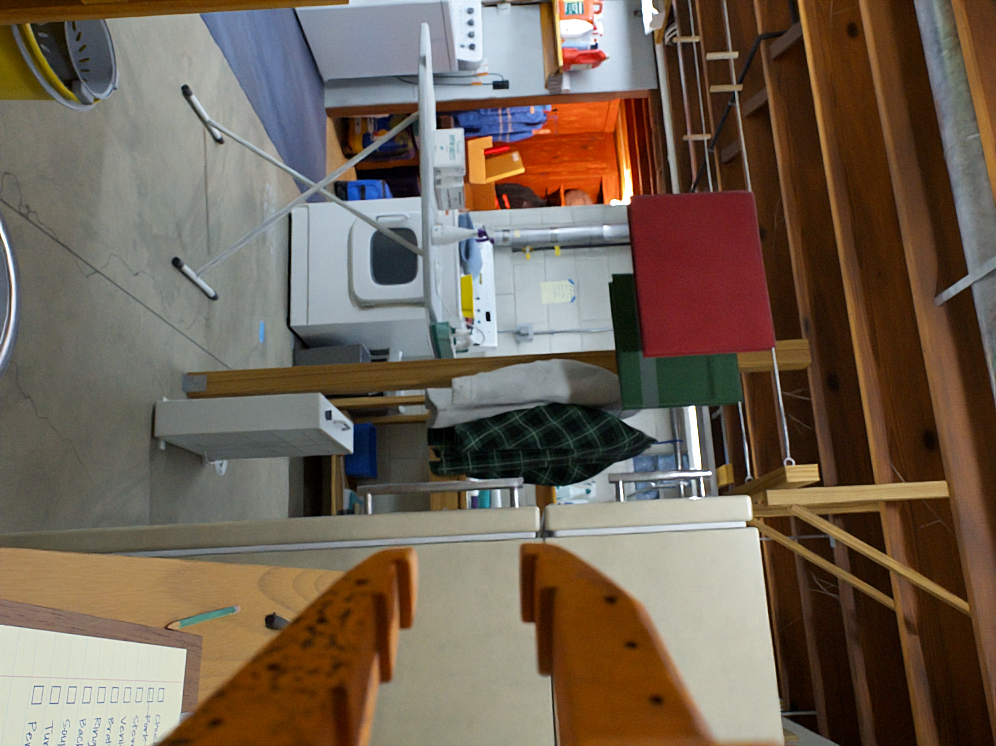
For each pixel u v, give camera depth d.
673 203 2.093
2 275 0.190
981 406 2.035
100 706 0.553
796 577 3.512
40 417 2.006
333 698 0.089
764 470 3.627
